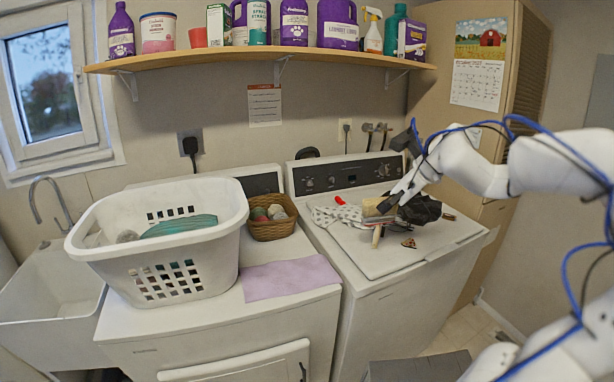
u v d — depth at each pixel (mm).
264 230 781
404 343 993
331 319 680
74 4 529
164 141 912
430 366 510
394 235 806
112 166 847
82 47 616
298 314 609
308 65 1018
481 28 742
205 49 616
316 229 891
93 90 719
